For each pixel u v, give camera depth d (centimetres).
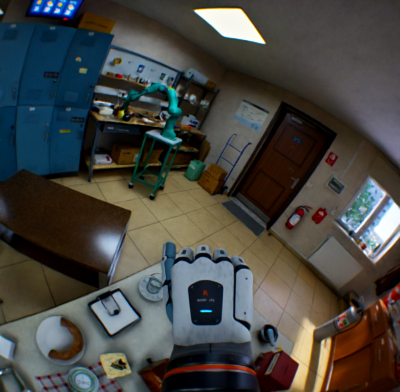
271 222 299.6
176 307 12.4
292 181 281.5
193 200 279.8
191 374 6.2
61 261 98.8
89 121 200.5
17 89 79.0
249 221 304.4
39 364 20.6
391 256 155.2
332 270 222.5
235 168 329.7
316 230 248.5
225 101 312.8
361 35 33.8
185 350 9.1
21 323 26.7
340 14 30.6
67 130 150.6
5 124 88.8
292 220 260.0
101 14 99.4
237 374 6.1
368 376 43.1
